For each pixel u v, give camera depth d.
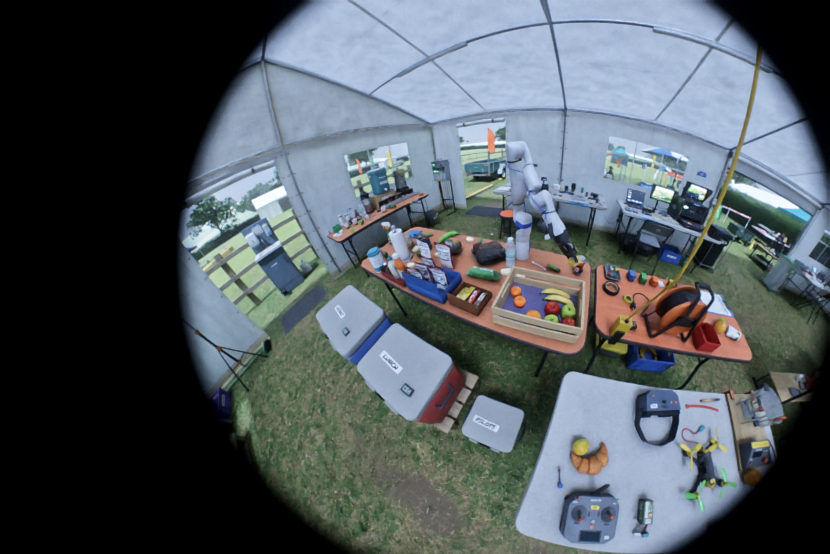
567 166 2.747
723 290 1.699
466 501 0.495
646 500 0.169
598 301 0.895
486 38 0.972
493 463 0.708
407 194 2.857
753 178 1.168
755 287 1.606
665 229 1.686
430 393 0.587
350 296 0.960
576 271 1.052
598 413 0.459
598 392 0.523
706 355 0.522
